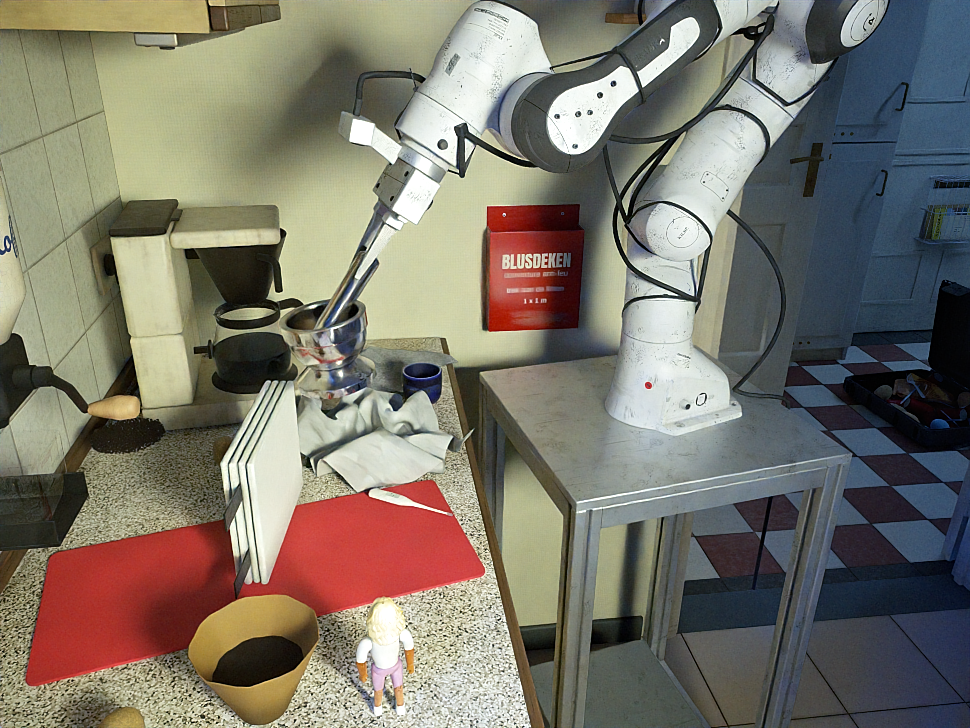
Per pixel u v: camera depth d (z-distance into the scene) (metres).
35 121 1.112
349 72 1.432
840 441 3.082
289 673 0.706
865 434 3.135
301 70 1.420
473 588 0.939
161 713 0.772
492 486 1.508
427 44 1.431
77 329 1.223
